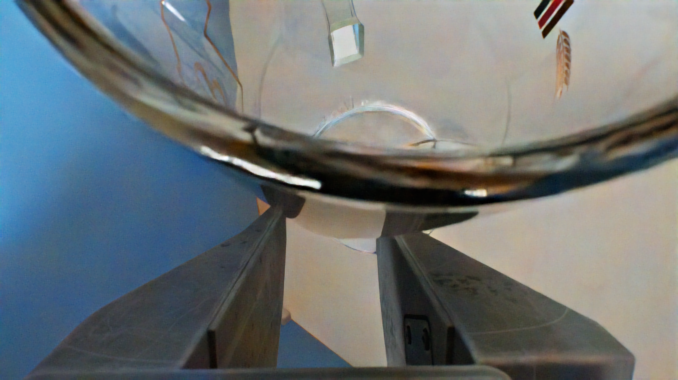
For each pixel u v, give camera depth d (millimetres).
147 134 476
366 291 556
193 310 69
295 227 600
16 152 392
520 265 377
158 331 63
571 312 68
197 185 550
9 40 358
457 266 85
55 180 425
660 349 328
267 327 103
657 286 307
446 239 421
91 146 437
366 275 539
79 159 434
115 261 506
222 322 68
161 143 492
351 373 54
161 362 56
